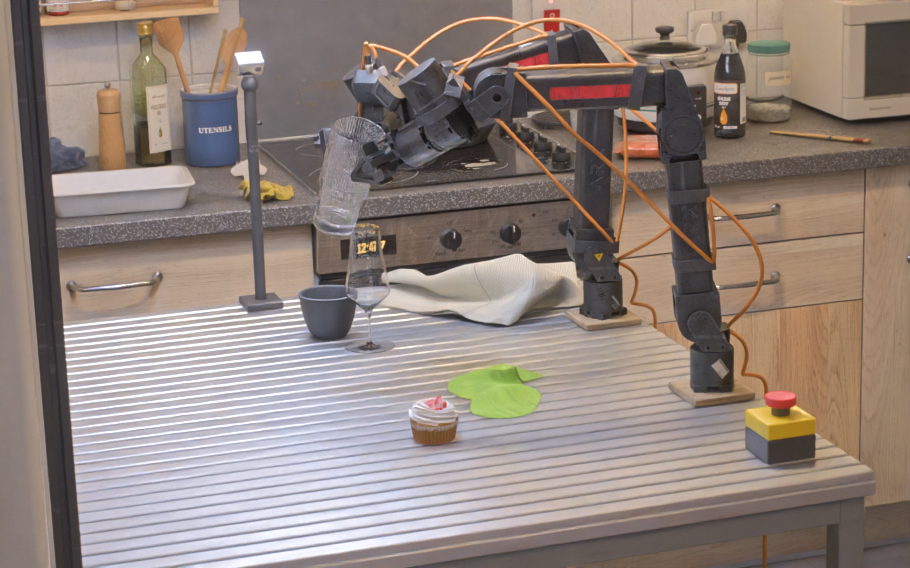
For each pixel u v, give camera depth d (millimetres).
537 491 2837
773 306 4672
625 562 4788
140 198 4235
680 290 3113
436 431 2997
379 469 2920
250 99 3587
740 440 2997
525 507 2775
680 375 3273
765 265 4644
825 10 4868
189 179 4279
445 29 3456
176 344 3485
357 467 2930
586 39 3383
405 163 3138
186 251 4270
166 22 4613
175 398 3228
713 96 4789
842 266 4698
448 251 4404
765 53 4853
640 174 4469
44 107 2412
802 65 5005
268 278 4331
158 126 4610
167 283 4274
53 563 2537
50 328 2479
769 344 4691
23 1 2385
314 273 4378
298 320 3604
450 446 2998
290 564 2634
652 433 3034
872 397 4796
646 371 3295
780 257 4650
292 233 4324
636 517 2764
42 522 1426
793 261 4661
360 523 2738
